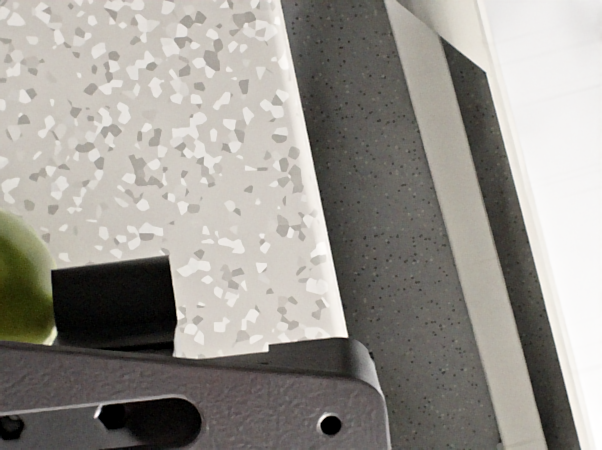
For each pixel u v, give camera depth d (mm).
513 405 1122
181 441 194
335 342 212
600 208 431
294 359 205
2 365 189
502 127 468
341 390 191
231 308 309
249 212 305
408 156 1221
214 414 191
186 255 307
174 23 297
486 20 420
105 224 305
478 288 1103
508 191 1227
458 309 1247
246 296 308
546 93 424
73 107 301
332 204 1230
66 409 206
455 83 1209
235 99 300
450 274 1241
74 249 307
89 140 302
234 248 306
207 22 297
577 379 442
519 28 420
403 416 1267
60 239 306
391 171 1224
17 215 305
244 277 307
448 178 1087
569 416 1266
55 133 302
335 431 193
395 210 1231
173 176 303
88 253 307
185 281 308
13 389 190
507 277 1241
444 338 1253
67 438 207
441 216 1231
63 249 307
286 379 190
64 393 190
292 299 308
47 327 285
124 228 306
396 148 1220
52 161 303
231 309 309
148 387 190
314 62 1207
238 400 191
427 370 1258
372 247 1237
